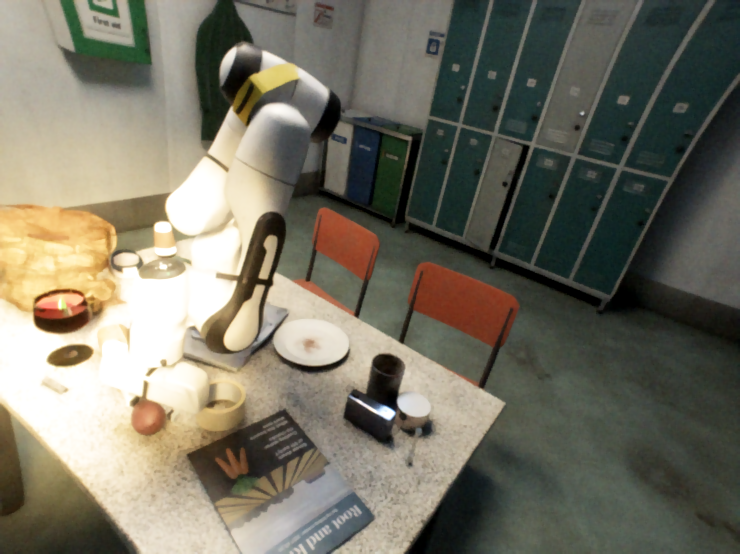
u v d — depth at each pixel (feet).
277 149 2.277
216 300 2.407
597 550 5.248
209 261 3.324
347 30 13.359
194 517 2.336
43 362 3.121
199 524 2.309
